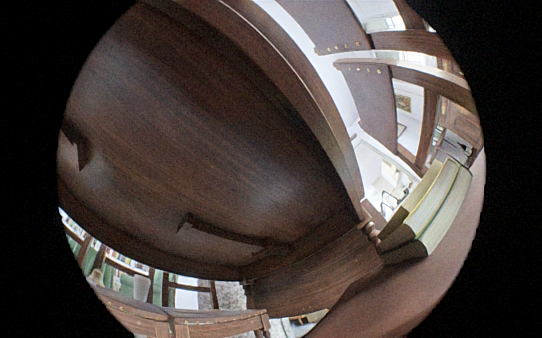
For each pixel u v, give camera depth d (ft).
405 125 4.511
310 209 1.263
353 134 6.843
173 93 0.431
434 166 0.312
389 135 1.033
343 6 0.248
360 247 1.253
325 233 1.497
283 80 0.286
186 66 0.381
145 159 0.550
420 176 0.768
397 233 0.375
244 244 1.161
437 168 0.294
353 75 0.929
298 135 0.743
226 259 1.631
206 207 0.891
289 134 0.725
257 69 0.281
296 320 3.059
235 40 0.198
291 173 0.902
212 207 0.906
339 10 0.295
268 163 0.805
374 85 0.760
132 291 1.360
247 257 1.720
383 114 0.924
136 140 0.470
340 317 0.210
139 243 0.949
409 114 4.297
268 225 1.237
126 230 0.819
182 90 0.440
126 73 0.250
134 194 0.638
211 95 0.501
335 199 1.302
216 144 0.648
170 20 0.195
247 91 0.536
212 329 0.537
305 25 0.651
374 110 1.037
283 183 0.938
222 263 1.732
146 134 0.481
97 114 0.248
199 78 0.436
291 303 1.290
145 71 0.304
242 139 0.673
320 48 0.835
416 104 3.362
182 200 0.796
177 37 0.273
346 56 4.777
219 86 0.487
